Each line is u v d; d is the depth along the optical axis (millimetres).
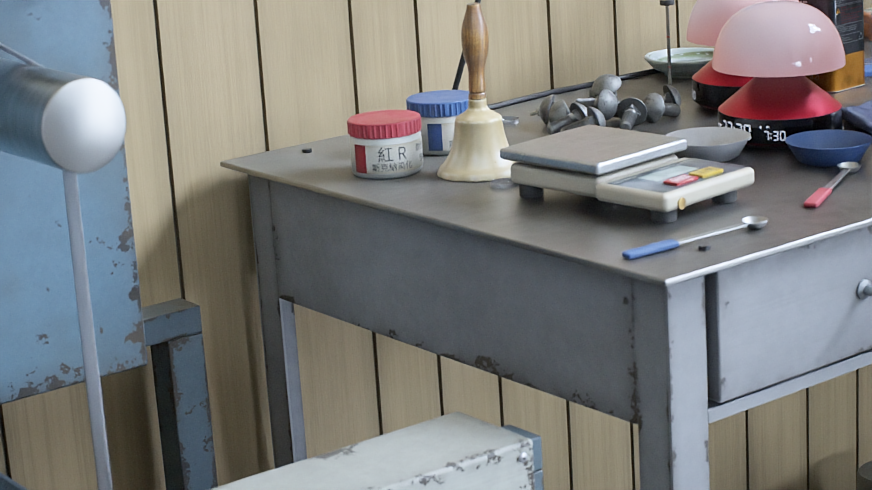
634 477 2470
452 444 1518
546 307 1656
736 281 1569
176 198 2005
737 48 1889
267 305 2026
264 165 1972
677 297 1538
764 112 1895
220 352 2068
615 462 2444
